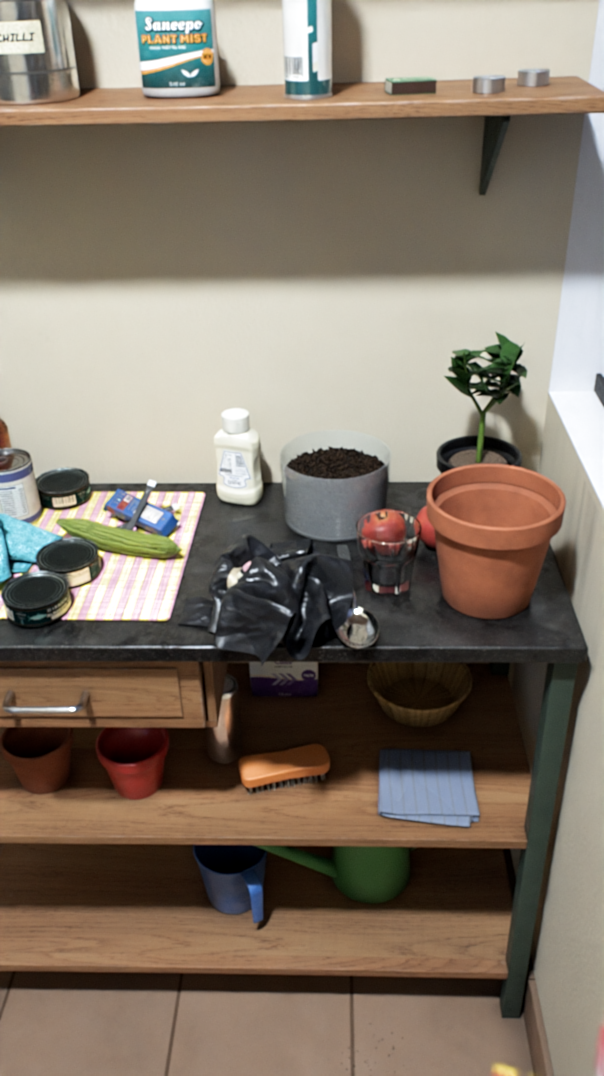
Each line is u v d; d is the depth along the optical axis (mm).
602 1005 1171
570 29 1199
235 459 1448
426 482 1537
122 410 1497
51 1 1090
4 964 1588
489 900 1668
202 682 1264
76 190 1323
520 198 1307
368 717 1615
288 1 1060
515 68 1224
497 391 1324
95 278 1387
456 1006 1633
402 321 1405
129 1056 1575
